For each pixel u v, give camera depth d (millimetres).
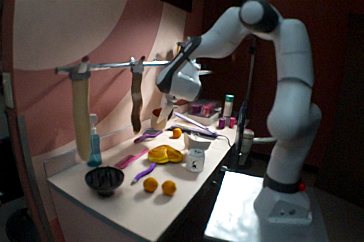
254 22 546
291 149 607
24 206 1332
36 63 620
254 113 2787
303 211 613
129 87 1084
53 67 683
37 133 679
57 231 815
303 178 2427
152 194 718
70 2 663
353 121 1809
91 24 778
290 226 608
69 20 685
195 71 867
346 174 1913
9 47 541
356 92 1740
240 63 2708
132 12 964
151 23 1115
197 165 869
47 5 588
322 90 2285
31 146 665
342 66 2085
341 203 1887
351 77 1757
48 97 693
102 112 954
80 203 644
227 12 655
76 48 749
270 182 640
